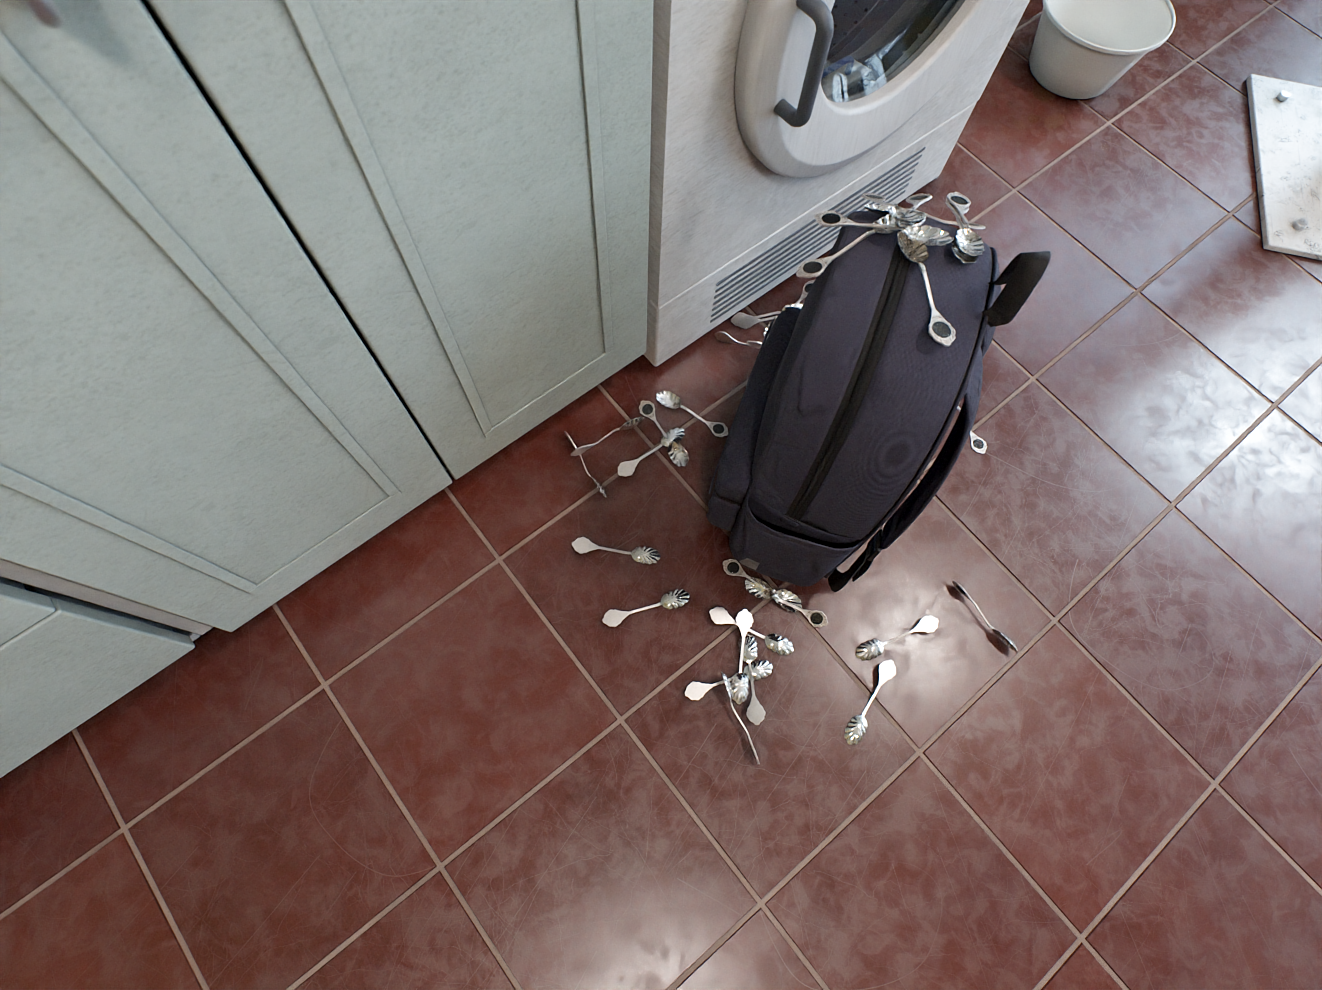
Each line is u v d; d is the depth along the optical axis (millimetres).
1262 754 865
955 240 593
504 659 879
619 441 989
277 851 796
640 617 903
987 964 777
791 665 887
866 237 598
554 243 644
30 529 505
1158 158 1211
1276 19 1347
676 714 862
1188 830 832
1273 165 1196
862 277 579
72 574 566
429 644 883
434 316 610
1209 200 1182
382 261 528
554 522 945
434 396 706
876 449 598
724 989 762
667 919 784
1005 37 925
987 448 1002
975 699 880
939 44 784
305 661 871
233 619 780
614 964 767
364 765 831
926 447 589
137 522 569
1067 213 1160
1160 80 1278
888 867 809
